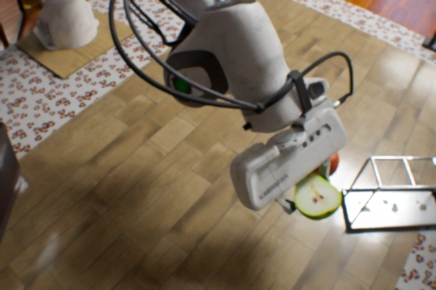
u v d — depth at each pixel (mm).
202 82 471
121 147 769
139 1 1164
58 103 848
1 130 558
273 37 445
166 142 782
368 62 999
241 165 491
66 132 789
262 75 449
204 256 623
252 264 616
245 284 592
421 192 716
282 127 484
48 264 594
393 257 626
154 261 612
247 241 644
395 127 838
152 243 634
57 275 583
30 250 608
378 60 1009
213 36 445
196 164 748
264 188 500
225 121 827
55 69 917
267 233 655
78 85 891
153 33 1043
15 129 791
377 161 770
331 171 693
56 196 684
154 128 806
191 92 487
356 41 1064
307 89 486
